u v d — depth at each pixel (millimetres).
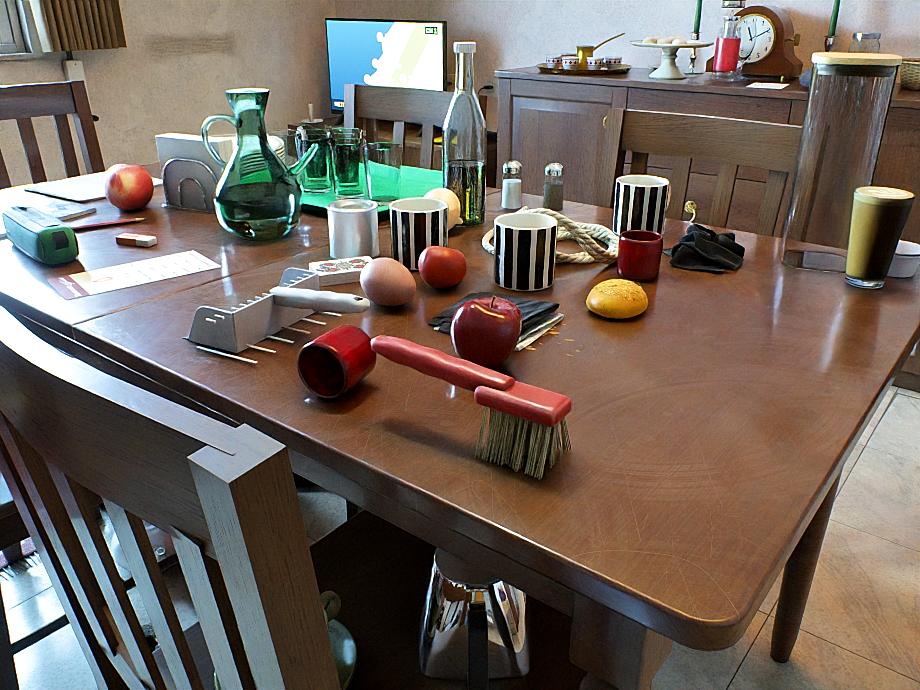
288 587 403
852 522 1801
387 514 760
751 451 668
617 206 1257
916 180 2181
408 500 627
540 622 897
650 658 596
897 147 2183
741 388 775
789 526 574
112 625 731
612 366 821
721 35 2824
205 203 1387
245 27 3548
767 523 577
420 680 821
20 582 1613
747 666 1413
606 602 528
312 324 924
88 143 2001
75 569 658
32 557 1684
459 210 1256
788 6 2659
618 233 1268
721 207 1428
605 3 3053
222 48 3483
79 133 1999
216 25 3431
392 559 997
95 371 453
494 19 3383
